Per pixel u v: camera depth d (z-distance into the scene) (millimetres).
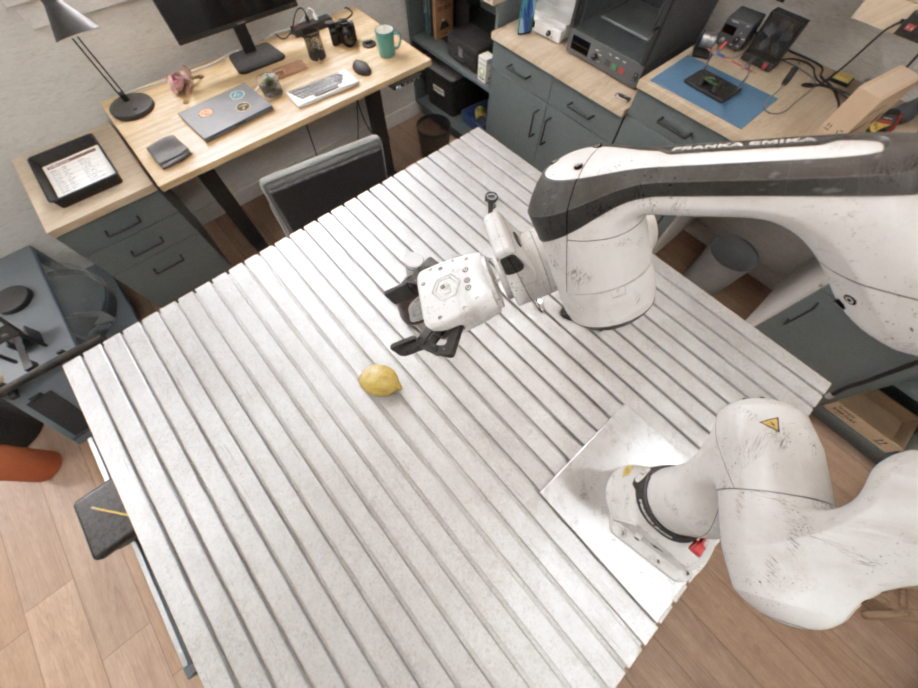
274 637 641
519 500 741
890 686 1274
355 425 804
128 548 1433
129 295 1940
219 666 623
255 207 2222
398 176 1144
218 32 1469
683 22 1344
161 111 1454
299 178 1108
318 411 817
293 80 1554
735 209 233
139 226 1481
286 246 1019
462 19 2105
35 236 1687
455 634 646
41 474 1496
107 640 1308
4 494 1513
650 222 384
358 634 644
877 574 319
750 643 1323
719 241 1841
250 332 901
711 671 1287
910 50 1198
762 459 409
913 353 224
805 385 855
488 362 872
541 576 684
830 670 1292
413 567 699
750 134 1182
